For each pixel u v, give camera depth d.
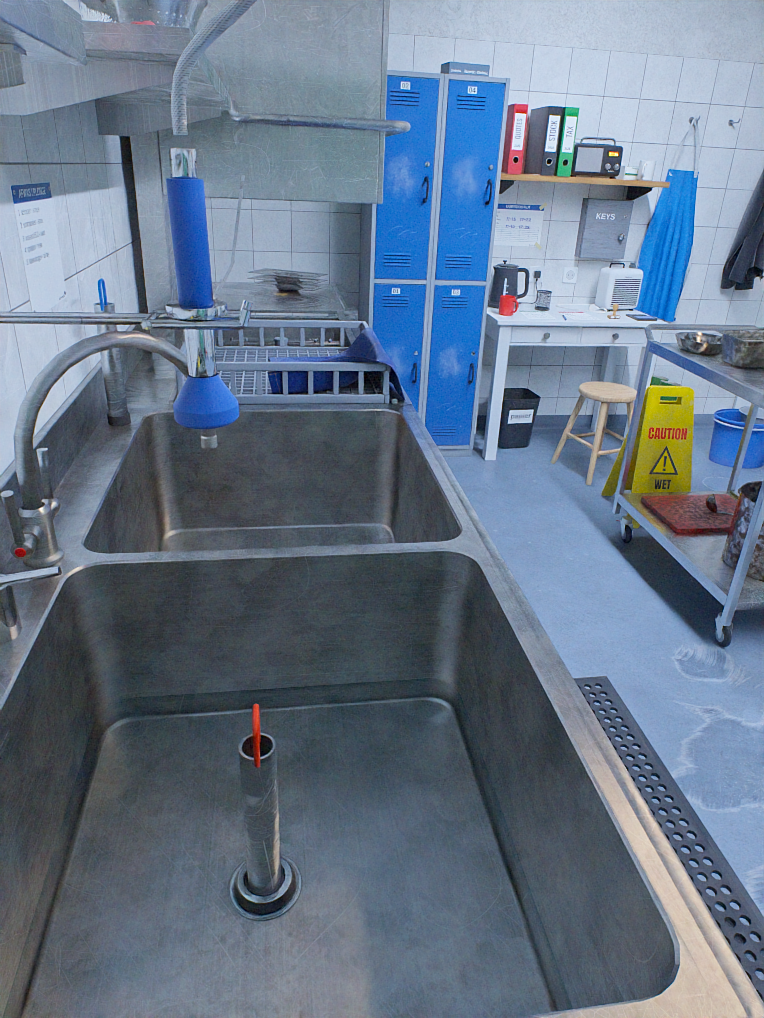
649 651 2.328
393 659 1.127
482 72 3.204
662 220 3.823
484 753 0.994
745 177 3.836
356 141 1.891
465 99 3.063
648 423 3.054
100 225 1.599
